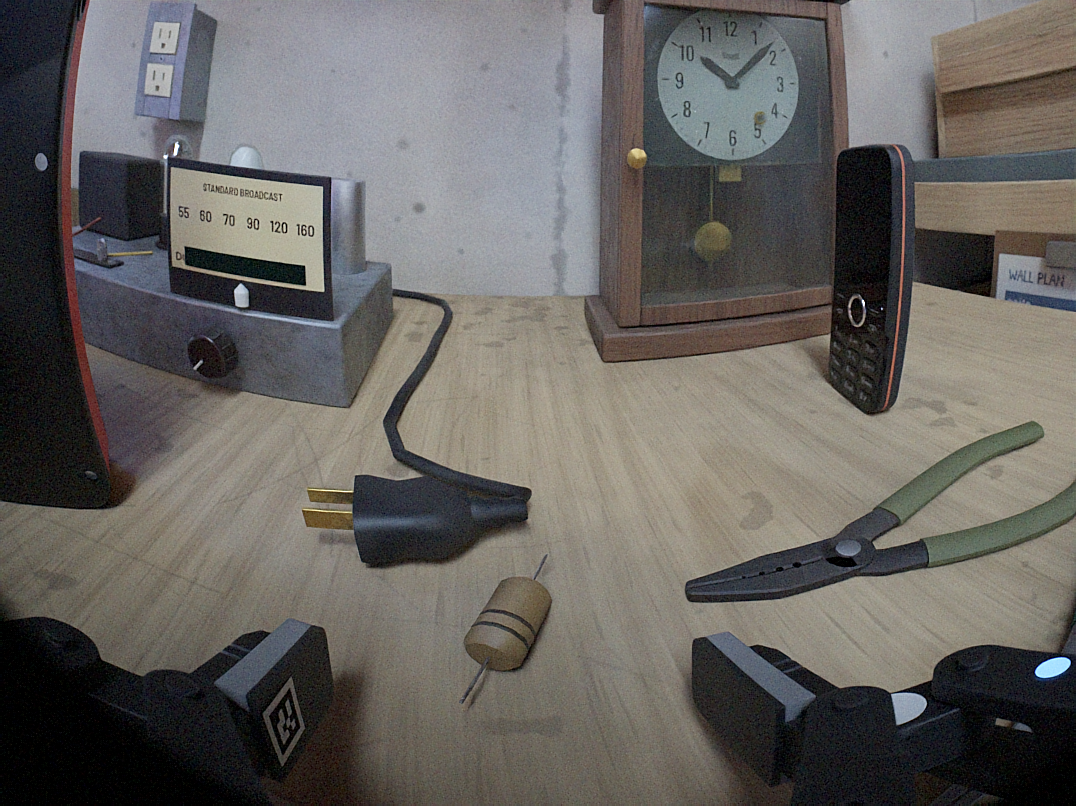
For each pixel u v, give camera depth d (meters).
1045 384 0.159
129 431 0.096
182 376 0.156
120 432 0.092
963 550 0.074
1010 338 0.229
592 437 0.186
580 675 0.056
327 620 0.057
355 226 0.289
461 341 0.297
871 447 0.155
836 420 0.185
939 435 0.150
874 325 0.195
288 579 0.067
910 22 0.597
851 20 0.571
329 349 0.184
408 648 0.056
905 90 0.575
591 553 0.107
